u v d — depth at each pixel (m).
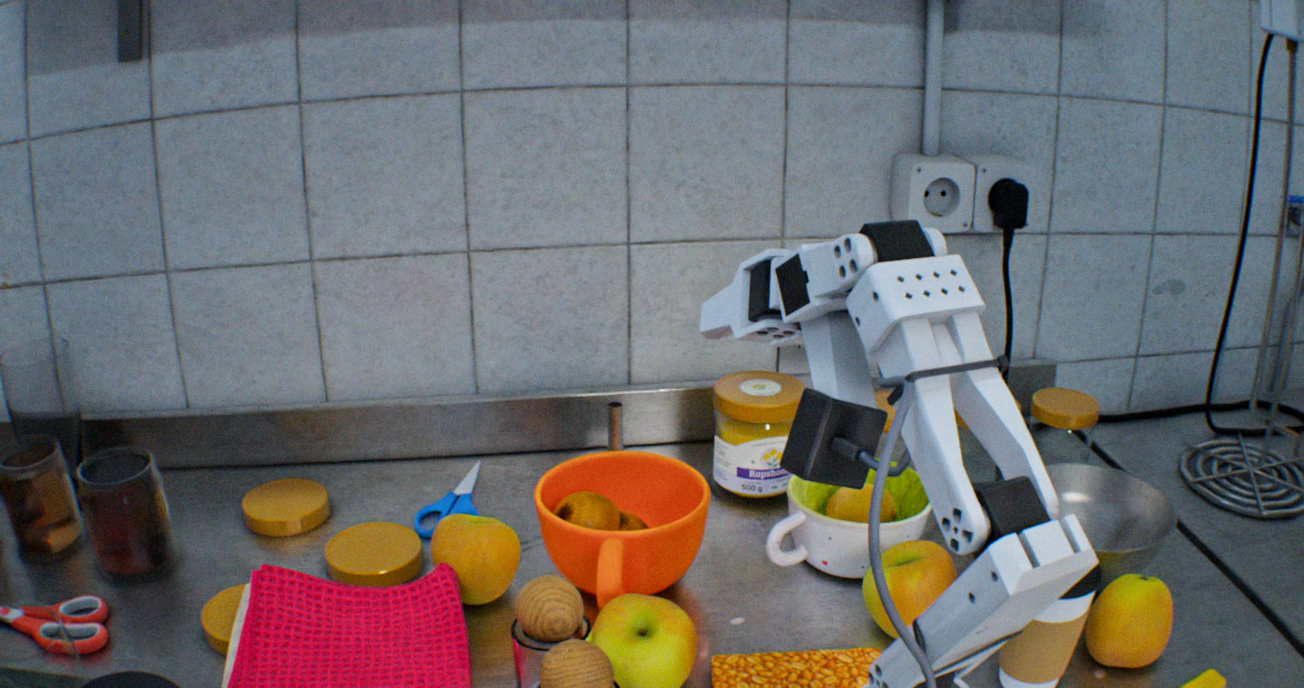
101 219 0.880
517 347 0.996
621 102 0.928
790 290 0.509
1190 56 0.996
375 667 0.648
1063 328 1.087
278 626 0.669
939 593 0.689
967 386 0.447
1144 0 0.965
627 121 0.935
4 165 0.837
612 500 0.843
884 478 0.416
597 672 0.518
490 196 0.940
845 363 0.510
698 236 0.985
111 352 0.927
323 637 0.673
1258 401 1.097
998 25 0.954
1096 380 1.120
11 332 0.898
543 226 0.958
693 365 1.031
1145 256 1.074
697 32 0.916
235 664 0.641
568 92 0.917
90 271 0.895
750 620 0.751
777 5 0.917
